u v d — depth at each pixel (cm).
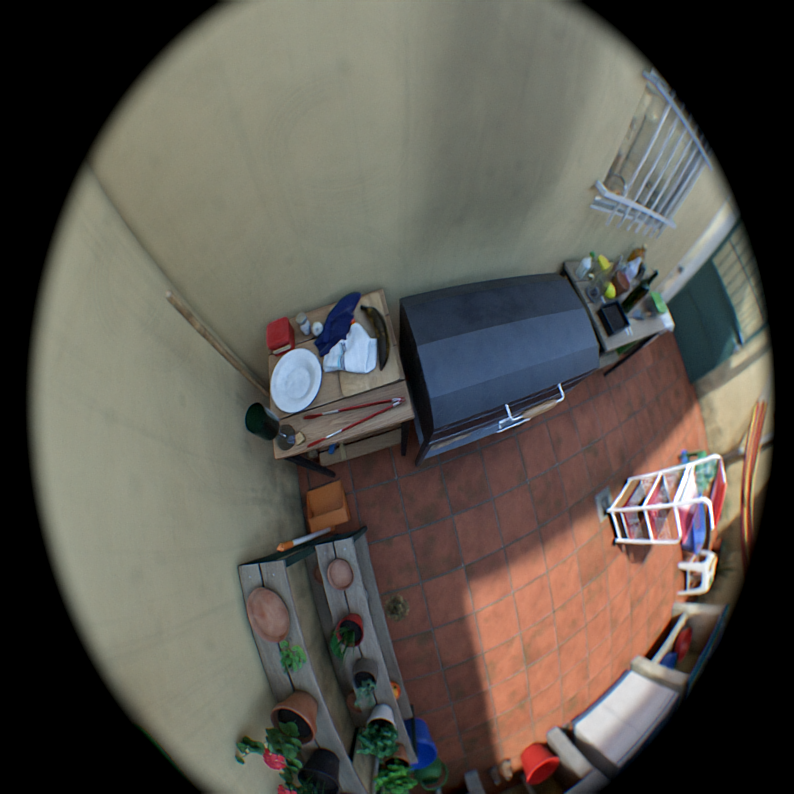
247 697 43.1
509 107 43.4
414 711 111.4
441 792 79.6
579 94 34.1
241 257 64.8
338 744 49.3
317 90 33.7
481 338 78.3
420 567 142.8
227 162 38.7
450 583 139.6
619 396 174.3
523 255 103.2
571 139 49.8
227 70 19.8
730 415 110.2
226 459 81.7
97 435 24.8
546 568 139.3
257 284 76.9
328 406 87.3
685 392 177.0
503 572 140.3
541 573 138.5
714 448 141.4
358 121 43.8
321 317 97.6
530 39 23.4
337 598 94.5
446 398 74.9
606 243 99.7
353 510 152.5
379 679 83.0
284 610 65.1
